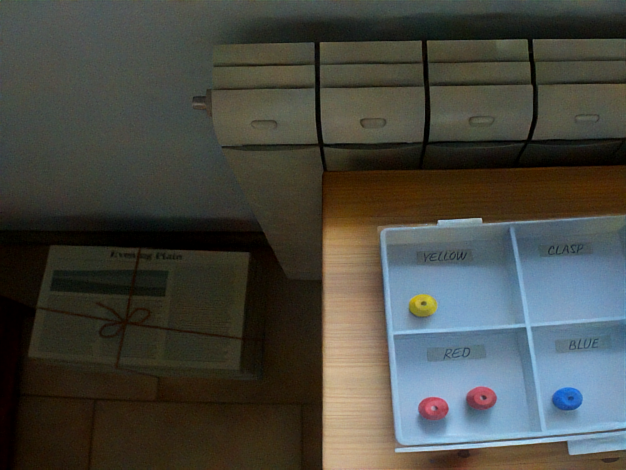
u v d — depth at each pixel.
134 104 0.763
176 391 1.141
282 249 0.916
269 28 0.627
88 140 0.853
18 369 1.160
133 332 1.011
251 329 1.060
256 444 1.089
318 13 0.606
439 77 0.570
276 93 0.567
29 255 1.283
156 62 0.679
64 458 1.073
